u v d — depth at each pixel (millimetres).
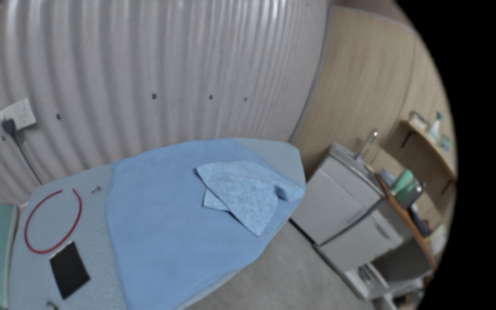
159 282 118
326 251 669
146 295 102
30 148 177
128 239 158
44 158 216
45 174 244
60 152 243
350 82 492
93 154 324
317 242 785
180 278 126
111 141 338
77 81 188
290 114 872
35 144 180
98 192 222
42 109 156
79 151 284
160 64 274
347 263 461
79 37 119
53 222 142
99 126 282
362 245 376
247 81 451
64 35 96
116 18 135
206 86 383
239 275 720
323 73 681
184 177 284
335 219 635
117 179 253
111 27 144
